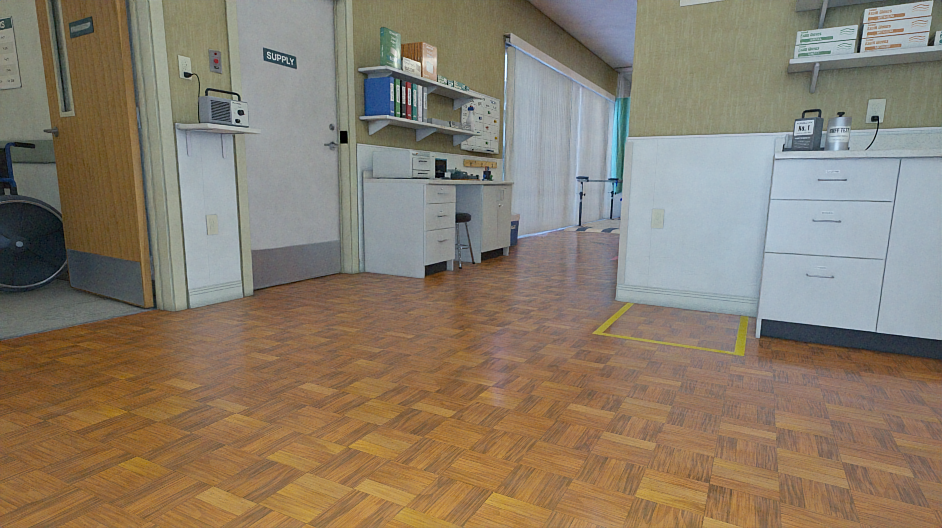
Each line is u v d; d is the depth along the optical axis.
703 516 1.230
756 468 1.443
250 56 3.431
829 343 2.586
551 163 7.926
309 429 1.619
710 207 3.148
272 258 3.719
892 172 2.333
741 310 3.140
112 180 3.065
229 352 2.325
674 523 1.202
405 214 4.158
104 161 3.087
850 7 2.741
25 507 1.238
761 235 3.046
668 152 3.213
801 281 2.540
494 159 6.401
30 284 3.482
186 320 2.836
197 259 3.114
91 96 3.068
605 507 1.254
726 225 3.122
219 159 3.182
